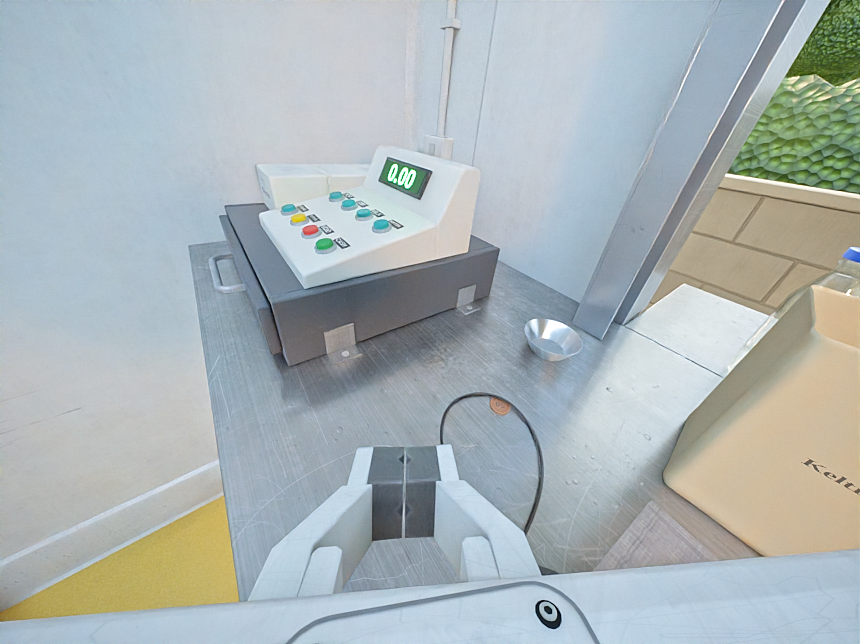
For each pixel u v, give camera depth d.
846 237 1.119
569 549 0.234
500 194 0.663
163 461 0.885
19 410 0.626
